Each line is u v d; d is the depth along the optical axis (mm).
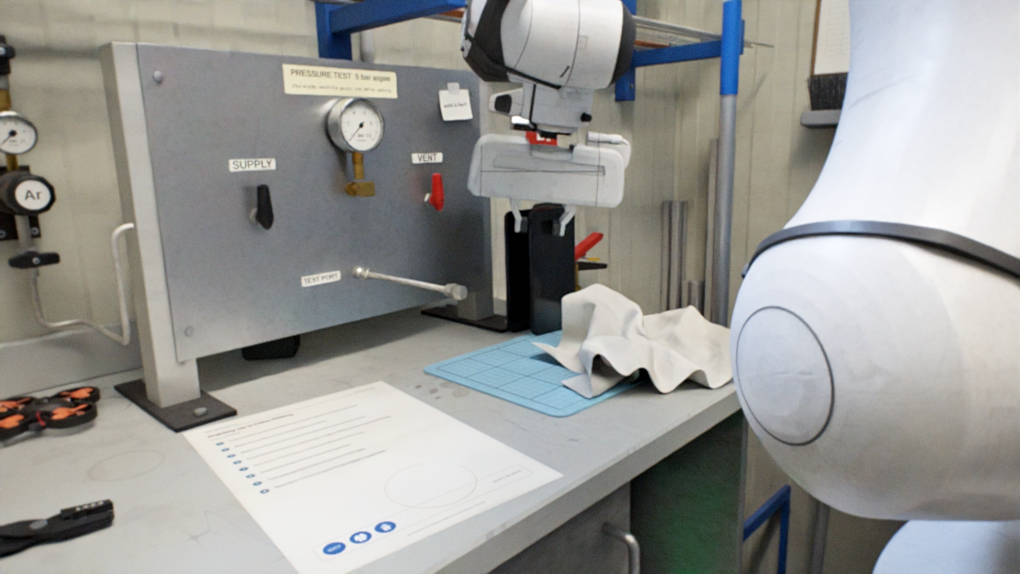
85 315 797
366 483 527
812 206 224
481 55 680
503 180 847
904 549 288
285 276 757
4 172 691
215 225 694
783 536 1653
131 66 625
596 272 1527
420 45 1098
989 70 201
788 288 203
